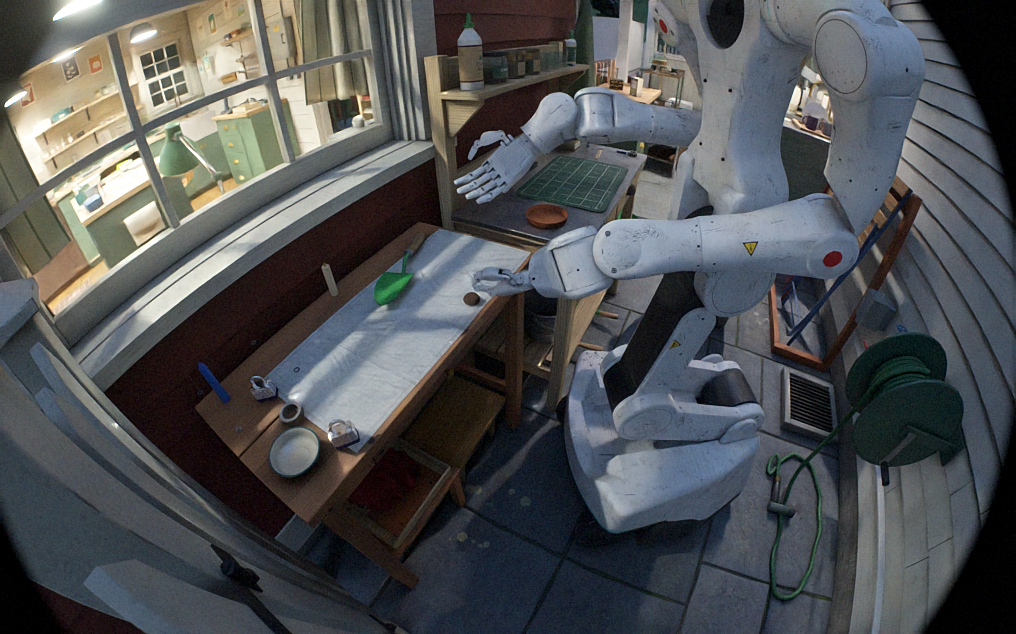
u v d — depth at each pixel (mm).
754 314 1856
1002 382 392
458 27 944
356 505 954
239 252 612
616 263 505
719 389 986
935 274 789
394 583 1010
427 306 802
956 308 649
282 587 421
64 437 173
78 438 207
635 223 486
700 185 619
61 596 317
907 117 212
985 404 441
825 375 1505
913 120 920
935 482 561
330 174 839
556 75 1150
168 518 276
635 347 850
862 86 209
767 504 1103
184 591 176
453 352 715
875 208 307
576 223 1051
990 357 458
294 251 769
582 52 1549
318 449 524
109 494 188
